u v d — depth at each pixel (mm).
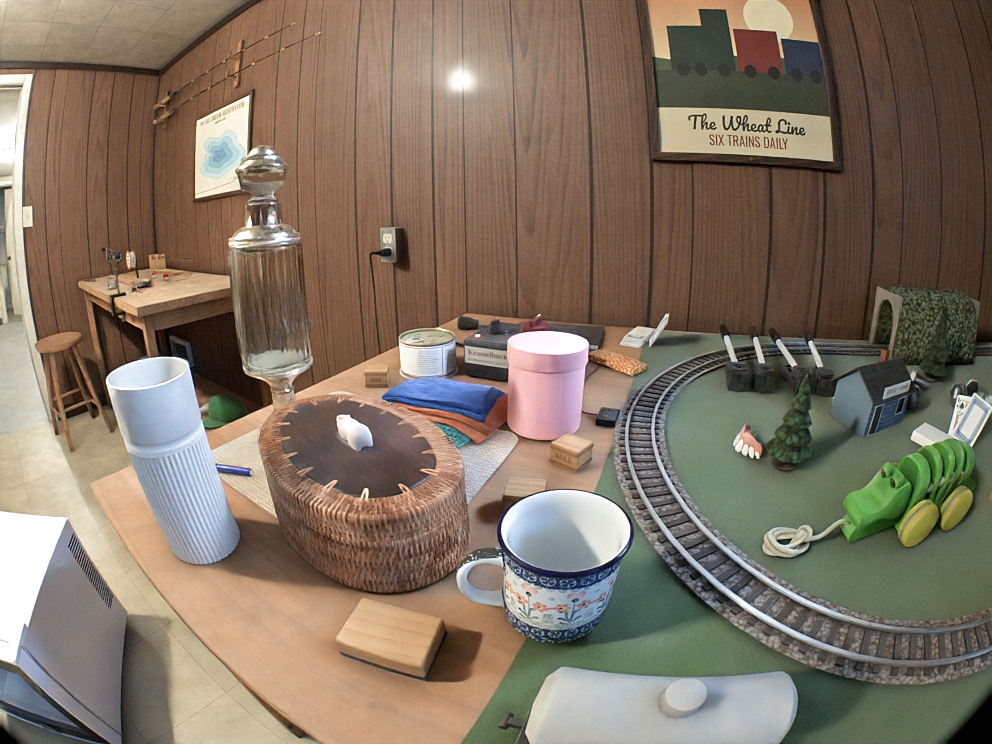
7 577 243
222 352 1923
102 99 1666
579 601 196
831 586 188
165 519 240
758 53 773
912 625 96
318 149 1403
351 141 1332
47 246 1463
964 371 433
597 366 762
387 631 207
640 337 888
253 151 429
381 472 306
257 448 466
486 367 717
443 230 1227
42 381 1394
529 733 106
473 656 206
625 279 1024
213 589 229
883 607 135
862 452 350
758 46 768
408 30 1180
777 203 827
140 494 320
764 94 789
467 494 406
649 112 918
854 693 79
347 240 1395
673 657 181
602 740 92
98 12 1072
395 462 321
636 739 88
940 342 437
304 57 1387
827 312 797
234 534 294
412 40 1179
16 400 1492
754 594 210
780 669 135
